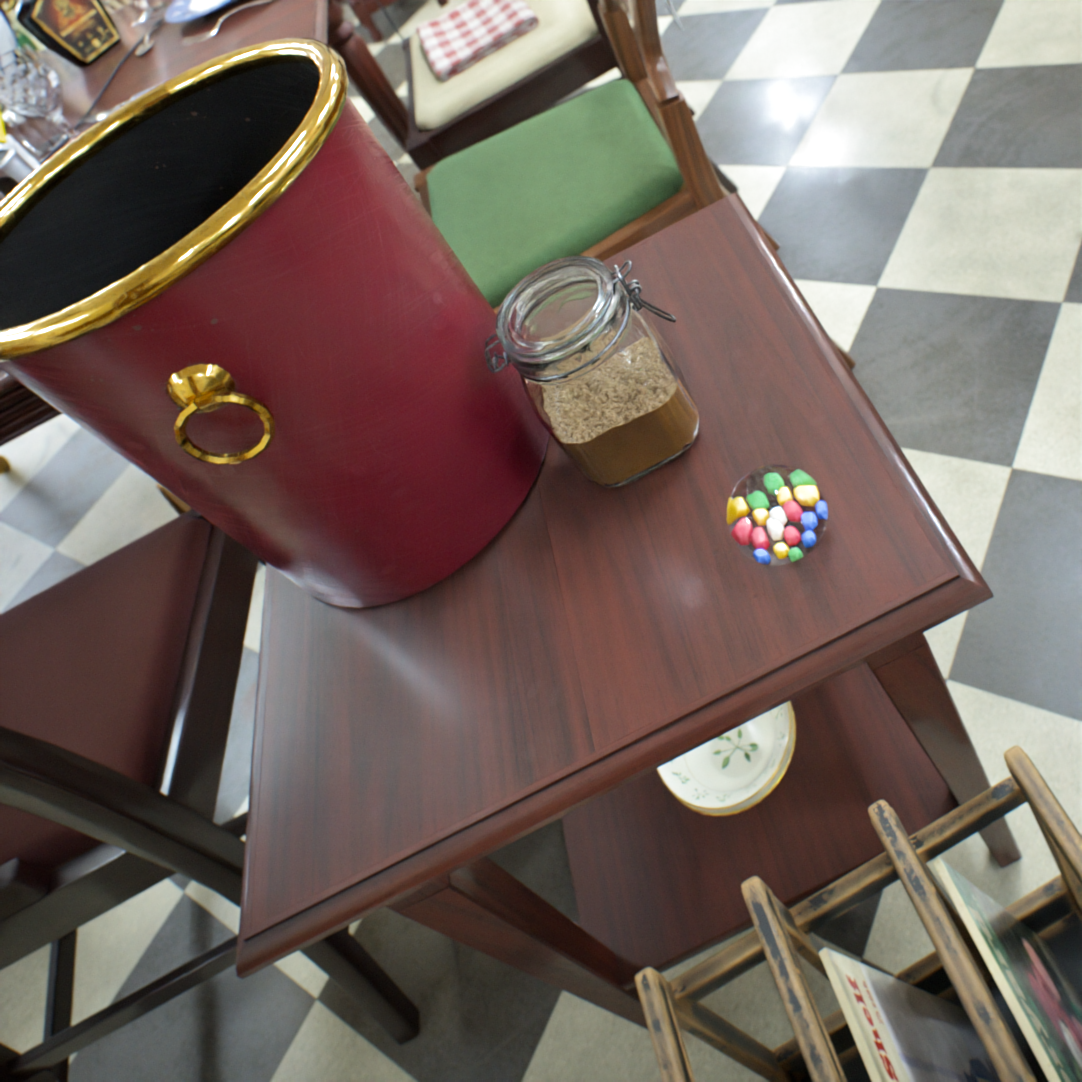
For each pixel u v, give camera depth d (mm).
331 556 741
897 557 653
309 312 634
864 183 1917
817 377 789
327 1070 1157
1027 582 1244
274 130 822
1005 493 1342
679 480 769
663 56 1241
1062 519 1285
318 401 658
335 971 1088
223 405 629
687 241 978
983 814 687
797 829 984
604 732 646
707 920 958
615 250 1325
